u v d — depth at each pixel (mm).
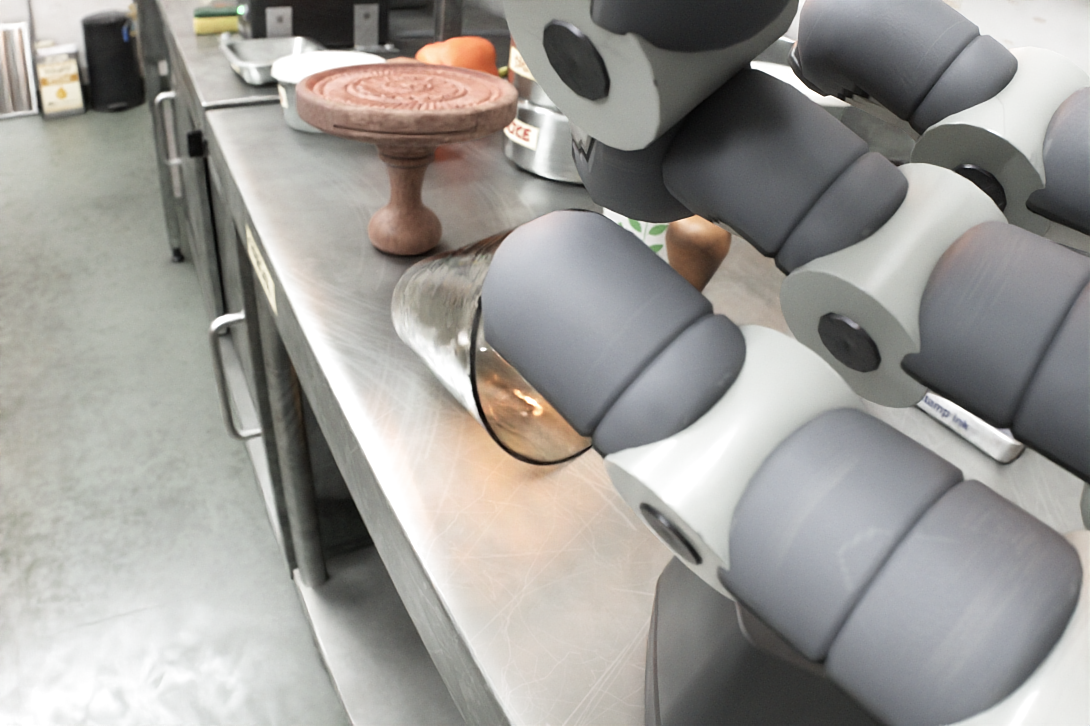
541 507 254
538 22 78
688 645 161
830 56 90
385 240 396
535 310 73
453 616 211
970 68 79
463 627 208
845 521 55
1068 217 74
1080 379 56
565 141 504
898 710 50
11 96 3243
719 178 80
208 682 1016
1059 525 265
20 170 2670
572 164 512
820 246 75
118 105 3373
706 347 69
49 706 923
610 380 70
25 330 1725
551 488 262
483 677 195
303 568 925
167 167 1946
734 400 68
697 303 73
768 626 62
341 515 1036
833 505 57
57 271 1998
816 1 90
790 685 143
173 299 1929
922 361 69
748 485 63
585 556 236
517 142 527
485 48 609
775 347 70
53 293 1892
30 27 3211
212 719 965
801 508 58
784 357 68
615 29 67
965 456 300
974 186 73
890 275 70
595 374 70
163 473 1375
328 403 309
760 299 406
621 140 83
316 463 960
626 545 242
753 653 139
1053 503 277
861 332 75
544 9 75
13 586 1087
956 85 80
